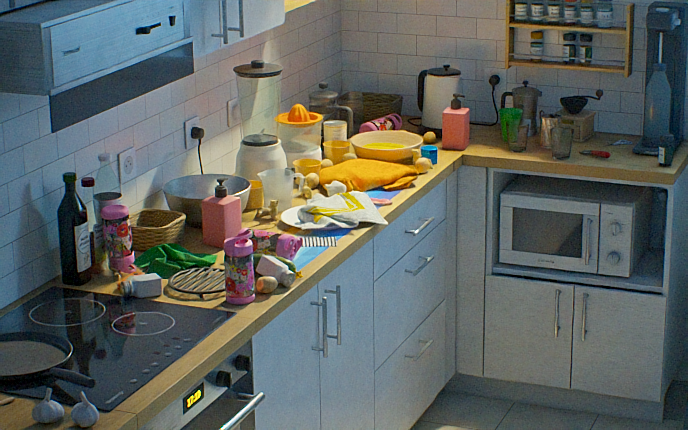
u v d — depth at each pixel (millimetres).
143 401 3067
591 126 5091
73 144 3814
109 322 3479
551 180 5095
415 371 4744
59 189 3774
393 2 5321
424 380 4841
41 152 3680
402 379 4631
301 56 5111
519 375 5070
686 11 4857
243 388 3534
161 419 3159
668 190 4709
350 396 4216
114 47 3072
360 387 4285
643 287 4845
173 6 3288
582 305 4911
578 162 4792
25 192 3631
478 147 4982
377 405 4438
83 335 3402
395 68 5390
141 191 4170
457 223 4997
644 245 5073
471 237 4992
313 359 3928
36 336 3372
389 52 5381
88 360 3262
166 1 3257
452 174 4898
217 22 3782
